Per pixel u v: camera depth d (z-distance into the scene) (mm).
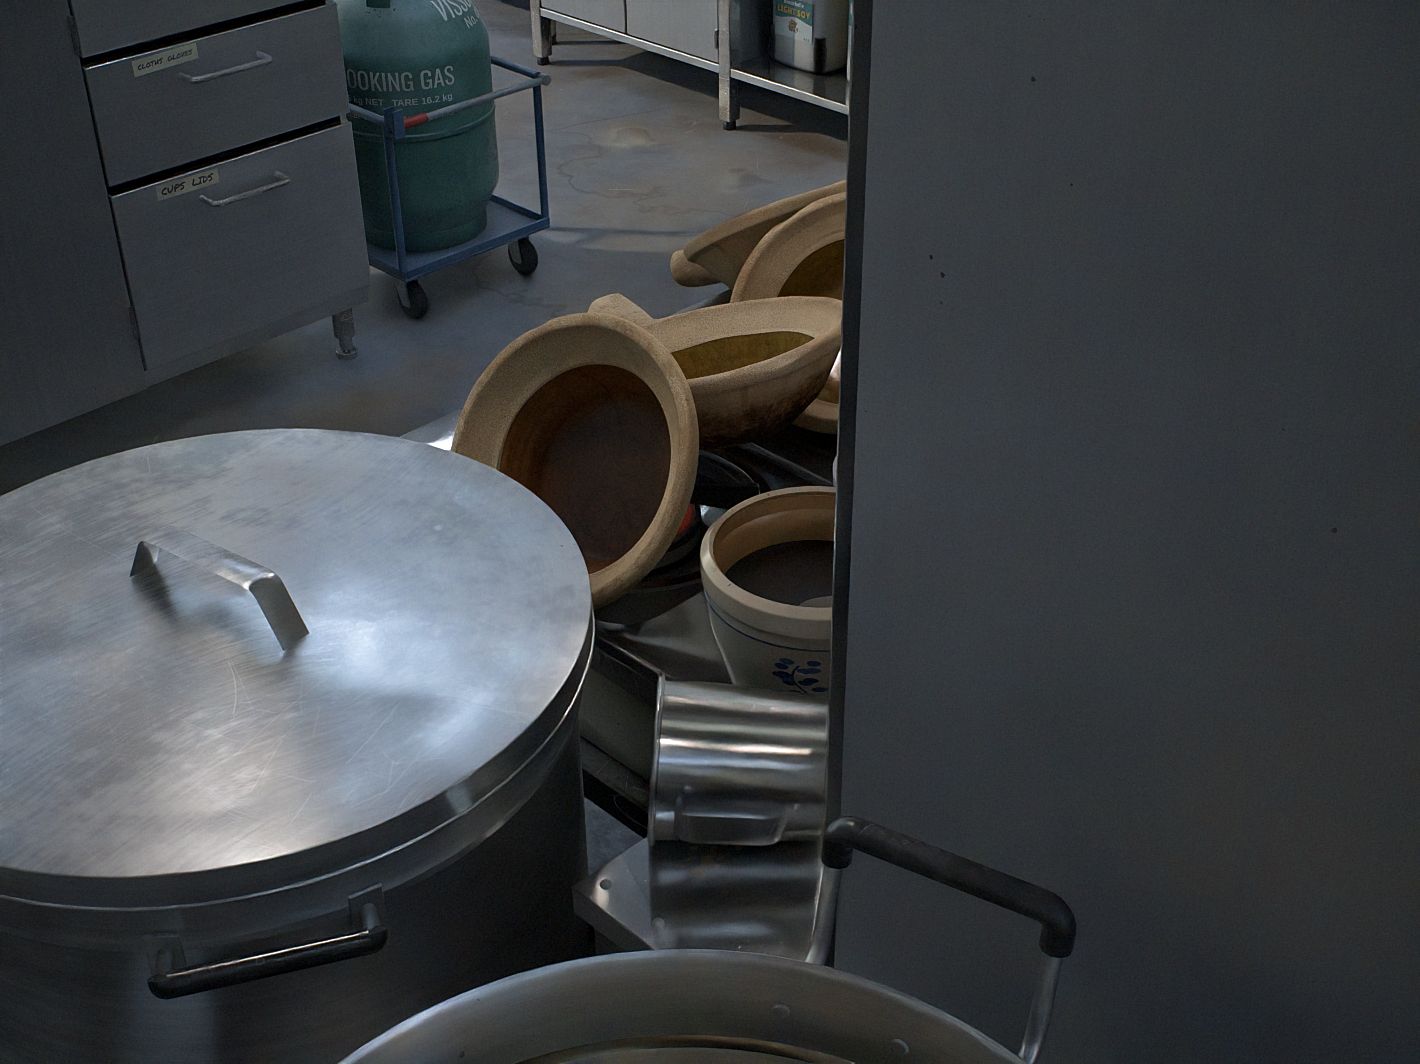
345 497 1240
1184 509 675
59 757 1012
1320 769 678
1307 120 576
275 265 3005
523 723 1037
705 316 1550
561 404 1389
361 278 3145
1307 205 588
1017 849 824
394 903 1021
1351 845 682
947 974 901
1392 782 657
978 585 772
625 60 4617
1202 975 769
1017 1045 883
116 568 1164
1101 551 714
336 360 3247
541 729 1050
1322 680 661
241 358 3257
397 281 3354
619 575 1267
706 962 838
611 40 4753
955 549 773
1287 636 665
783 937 1049
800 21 4021
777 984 838
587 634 1114
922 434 760
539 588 1150
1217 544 671
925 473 768
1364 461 611
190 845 954
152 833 962
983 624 780
